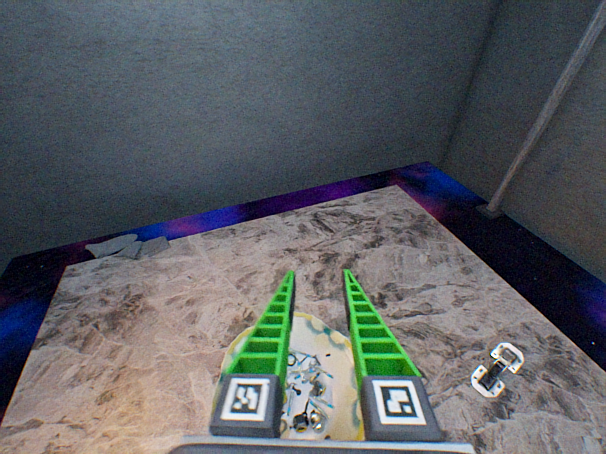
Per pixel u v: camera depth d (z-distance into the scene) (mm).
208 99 770
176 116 773
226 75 744
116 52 638
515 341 531
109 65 649
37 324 604
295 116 885
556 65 737
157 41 649
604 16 482
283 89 817
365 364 127
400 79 912
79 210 865
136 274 705
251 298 635
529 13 768
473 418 438
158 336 572
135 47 643
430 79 946
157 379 506
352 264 701
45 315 621
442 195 916
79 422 455
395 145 1095
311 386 476
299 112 880
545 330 544
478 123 1021
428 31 833
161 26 632
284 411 448
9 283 699
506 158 946
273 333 148
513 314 575
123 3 586
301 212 875
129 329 586
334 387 464
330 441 101
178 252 761
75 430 446
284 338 139
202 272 702
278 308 164
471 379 483
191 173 903
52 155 737
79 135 727
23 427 451
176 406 470
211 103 780
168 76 703
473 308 590
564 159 774
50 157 739
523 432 420
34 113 663
